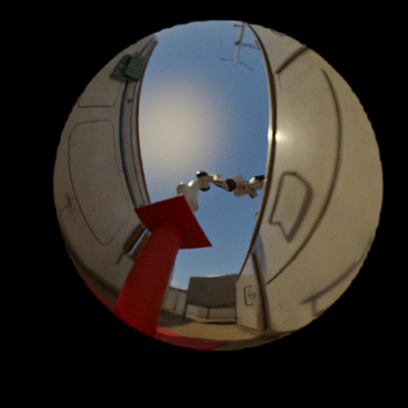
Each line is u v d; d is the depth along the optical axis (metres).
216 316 0.977
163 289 0.204
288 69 0.121
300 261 0.140
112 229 0.469
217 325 0.385
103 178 0.427
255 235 0.507
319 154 0.124
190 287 0.935
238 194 0.819
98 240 0.308
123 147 0.597
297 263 0.147
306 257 0.128
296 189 0.201
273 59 0.134
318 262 0.091
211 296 0.773
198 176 1.016
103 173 0.424
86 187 0.276
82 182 0.241
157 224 0.437
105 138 0.388
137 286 0.147
